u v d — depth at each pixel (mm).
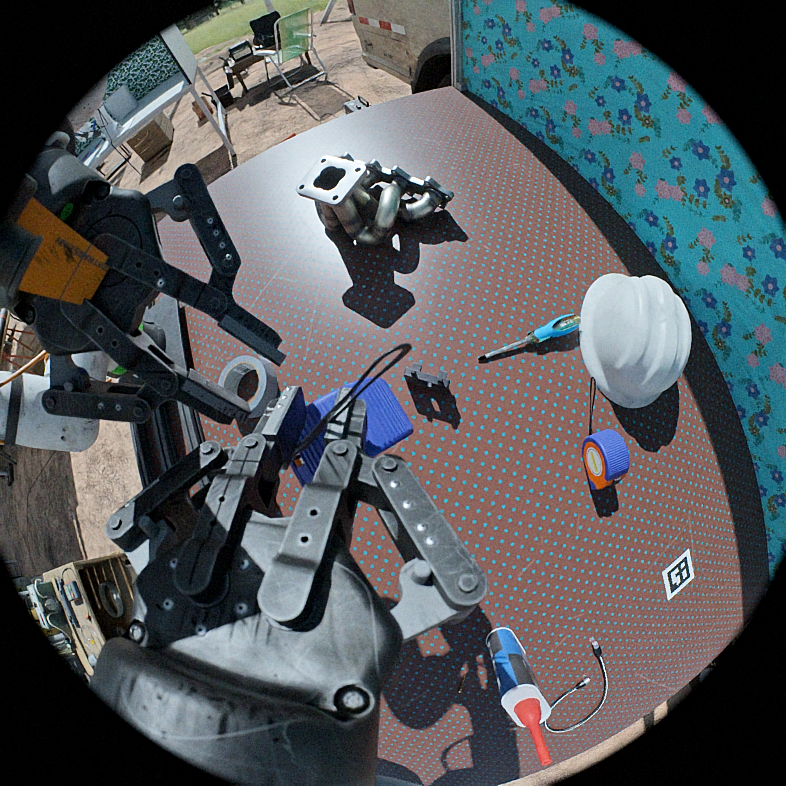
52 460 1590
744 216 233
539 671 372
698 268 397
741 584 307
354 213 512
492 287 538
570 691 338
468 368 512
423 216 551
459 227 576
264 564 73
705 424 419
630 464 436
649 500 415
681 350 344
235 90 2457
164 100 1162
